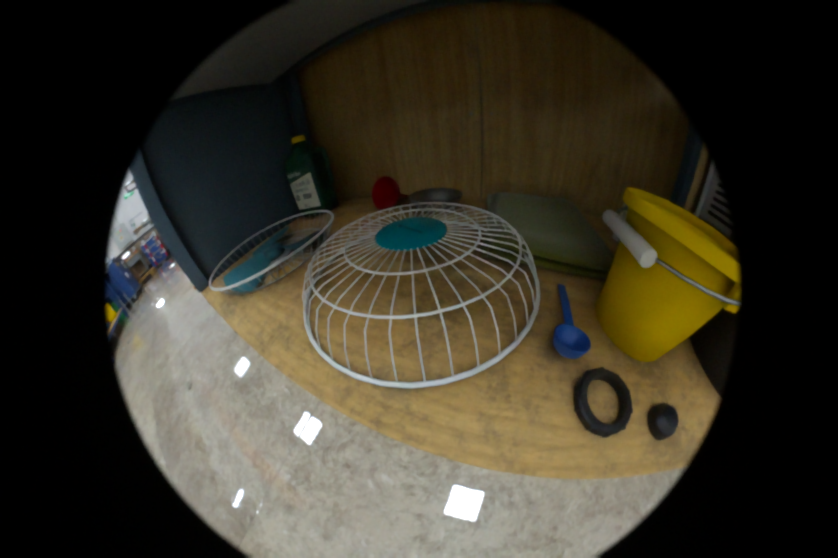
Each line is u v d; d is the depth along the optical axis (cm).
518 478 19.9
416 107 45.3
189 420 23.5
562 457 9.7
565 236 31.7
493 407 14.1
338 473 22.5
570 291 22.6
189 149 21.9
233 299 29.5
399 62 35.3
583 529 9.9
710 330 8.1
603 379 13.1
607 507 10.9
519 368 16.3
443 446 12.2
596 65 17.9
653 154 24.6
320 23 14.0
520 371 16.1
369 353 19.3
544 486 17.8
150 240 205.1
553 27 15.2
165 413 21.9
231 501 13.4
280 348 20.3
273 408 30.7
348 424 29.4
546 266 26.4
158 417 19.8
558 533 11.1
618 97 20.8
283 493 18.1
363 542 13.7
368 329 21.7
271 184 52.2
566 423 11.6
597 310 19.2
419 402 15.2
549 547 9.7
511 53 25.6
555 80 26.6
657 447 6.4
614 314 15.5
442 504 18.7
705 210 18.3
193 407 26.7
